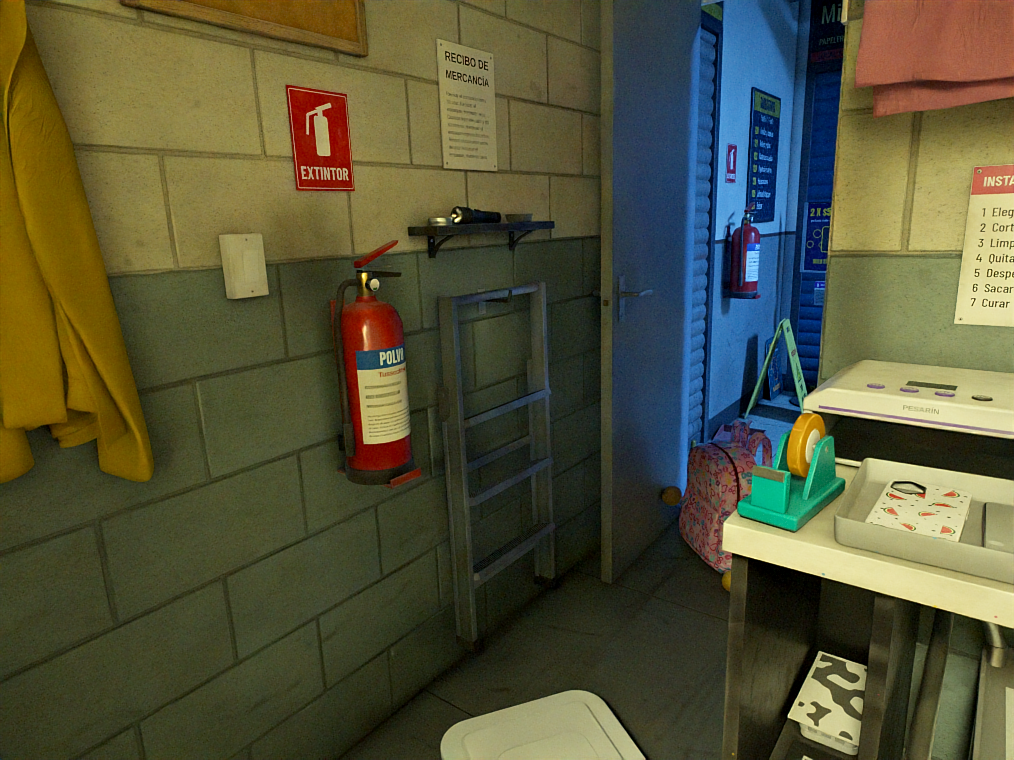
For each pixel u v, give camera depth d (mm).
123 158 1080
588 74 2162
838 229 989
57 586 1074
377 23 1458
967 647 1001
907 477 758
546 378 2017
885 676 661
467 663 1949
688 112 2445
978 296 901
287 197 1329
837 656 1109
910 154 920
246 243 1235
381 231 1535
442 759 1457
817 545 642
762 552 676
